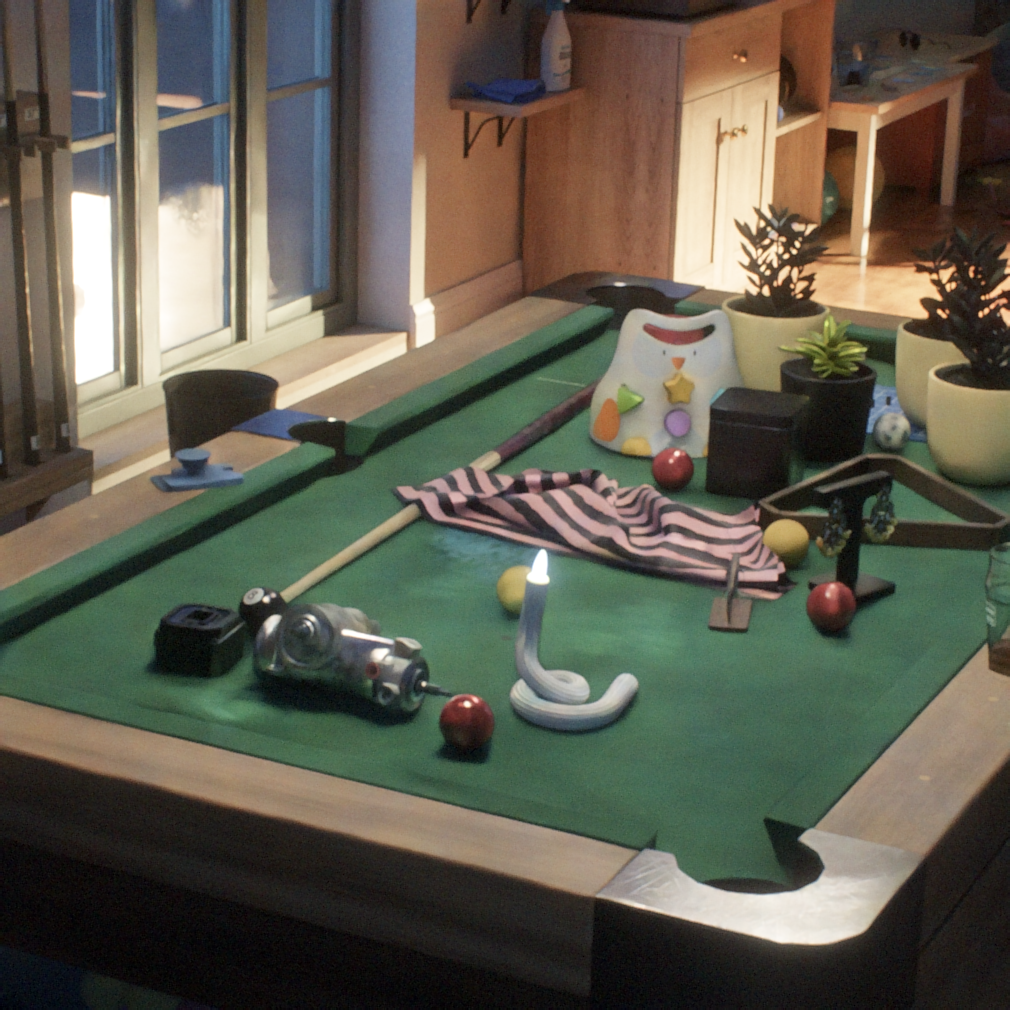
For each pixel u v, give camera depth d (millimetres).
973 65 8473
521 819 2117
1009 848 2452
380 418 3180
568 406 3320
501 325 3624
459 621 2647
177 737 2255
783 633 2640
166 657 2491
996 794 2245
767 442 3020
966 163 9031
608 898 1983
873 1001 1998
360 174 6466
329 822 2100
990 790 2223
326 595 2707
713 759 2338
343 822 2100
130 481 2919
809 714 2442
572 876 2020
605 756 2338
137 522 2790
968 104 8936
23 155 4779
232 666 2515
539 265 6967
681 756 2342
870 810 2150
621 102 6731
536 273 6977
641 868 2032
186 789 2151
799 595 2747
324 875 2100
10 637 2570
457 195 6631
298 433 3148
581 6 6776
